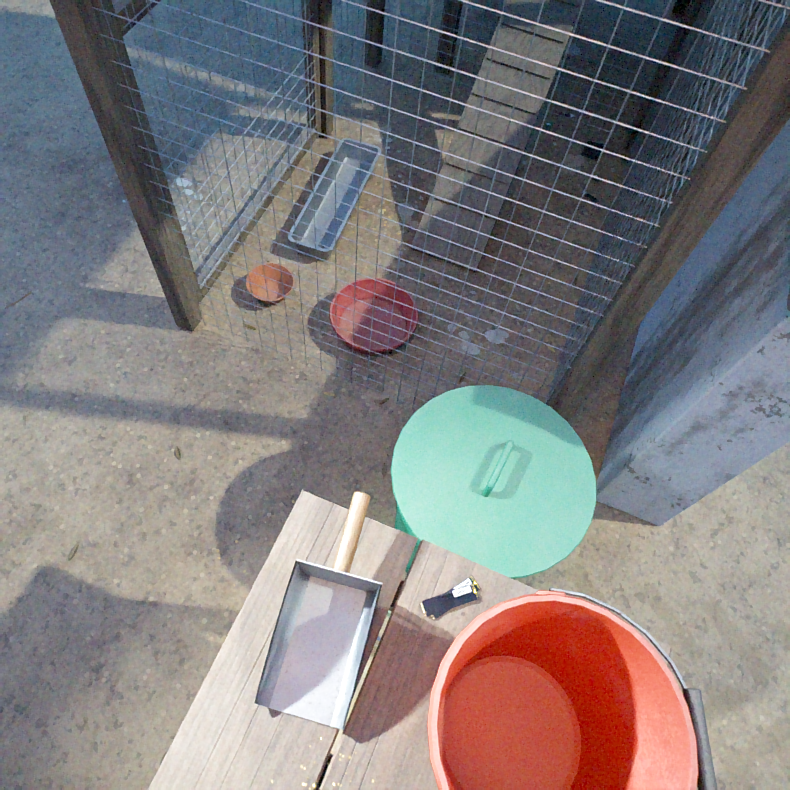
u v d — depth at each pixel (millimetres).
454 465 1272
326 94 2260
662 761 634
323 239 2192
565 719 810
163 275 1759
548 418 1359
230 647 827
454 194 2155
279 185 2226
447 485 1255
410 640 846
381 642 842
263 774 763
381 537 908
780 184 1306
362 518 859
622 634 657
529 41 2111
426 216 2170
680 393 1406
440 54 2589
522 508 1240
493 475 1226
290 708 797
